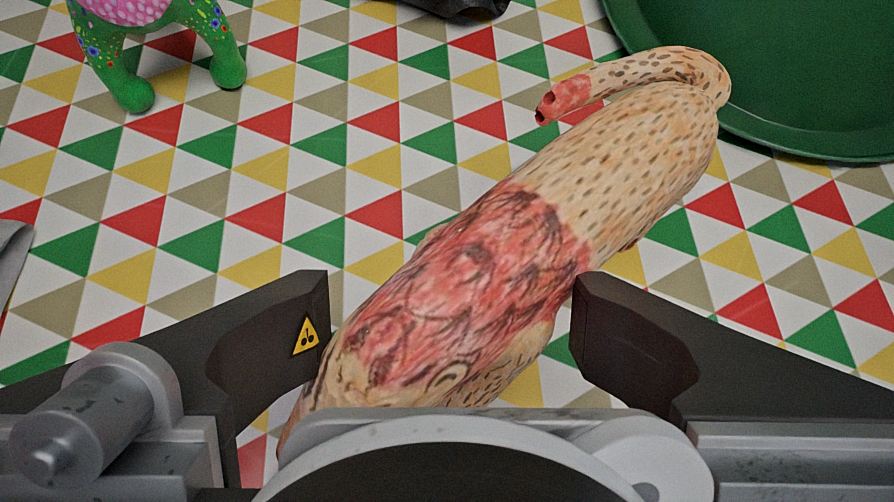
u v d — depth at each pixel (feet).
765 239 0.889
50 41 0.998
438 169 0.918
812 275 0.865
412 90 0.991
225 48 0.884
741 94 0.968
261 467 0.703
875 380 0.794
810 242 0.891
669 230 0.888
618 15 1.080
